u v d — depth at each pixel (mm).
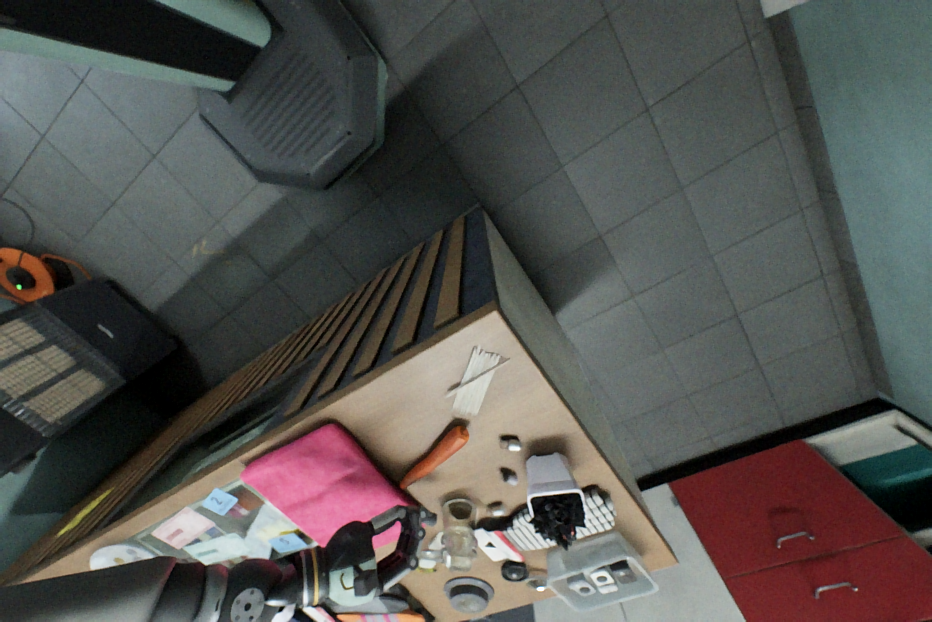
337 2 901
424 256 1042
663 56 1041
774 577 1233
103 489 1223
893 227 1001
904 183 906
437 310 562
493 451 531
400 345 538
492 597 700
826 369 1450
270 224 1362
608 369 1532
